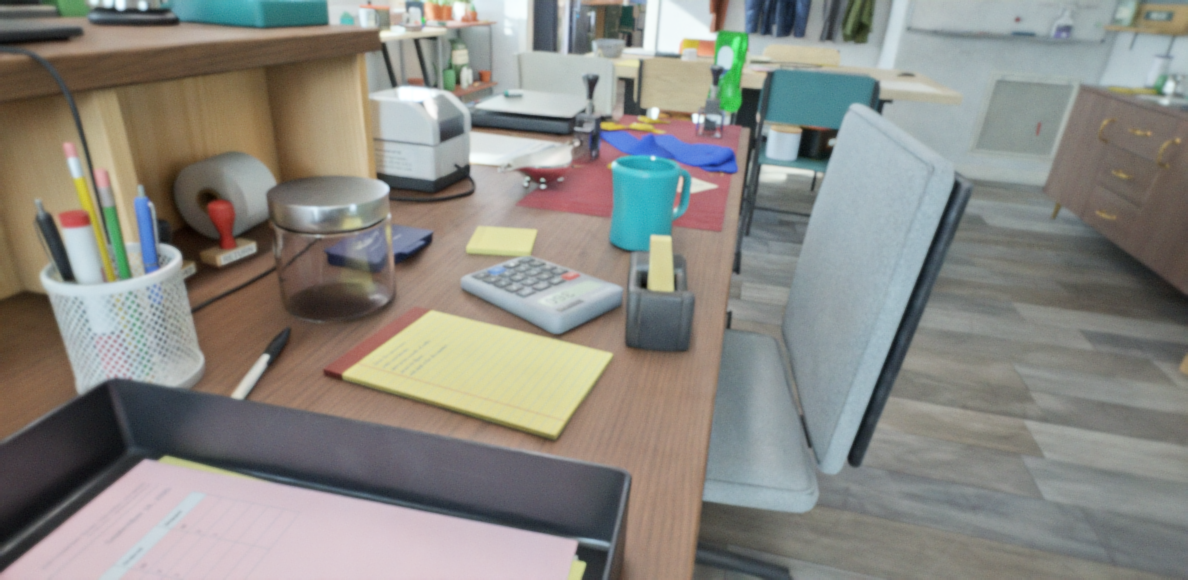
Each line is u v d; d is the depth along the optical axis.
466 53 5.304
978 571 1.352
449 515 0.391
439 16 4.732
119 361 0.459
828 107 2.451
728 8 4.956
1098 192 3.136
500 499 0.380
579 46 6.979
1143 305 2.654
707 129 1.467
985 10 4.079
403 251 0.736
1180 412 1.943
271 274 0.697
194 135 0.801
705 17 5.019
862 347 0.802
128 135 0.716
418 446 0.376
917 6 4.157
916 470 1.635
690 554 0.380
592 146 1.201
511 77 5.565
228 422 0.401
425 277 0.711
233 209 0.701
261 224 0.831
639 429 0.485
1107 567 1.380
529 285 0.663
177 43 0.575
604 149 1.315
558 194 1.016
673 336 0.584
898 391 1.965
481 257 0.771
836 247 0.977
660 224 0.801
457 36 5.536
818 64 3.384
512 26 5.394
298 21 0.798
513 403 0.497
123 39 0.575
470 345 0.573
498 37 5.457
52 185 0.572
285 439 0.396
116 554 0.348
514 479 0.371
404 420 0.480
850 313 0.859
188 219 0.774
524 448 0.459
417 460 0.381
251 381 0.503
